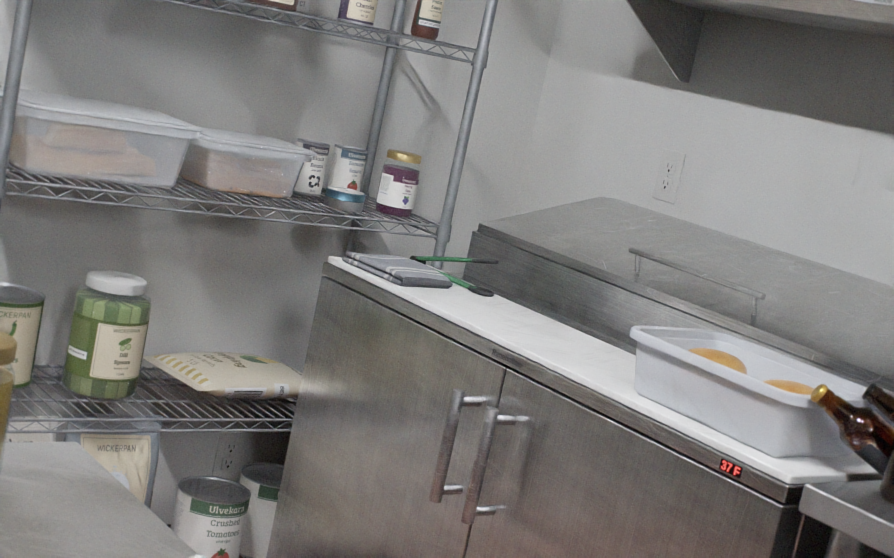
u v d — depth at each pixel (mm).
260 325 3235
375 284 2669
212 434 3235
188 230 3062
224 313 3170
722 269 2684
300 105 3145
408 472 2540
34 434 2759
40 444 1380
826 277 2632
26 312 2673
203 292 3124
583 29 3438
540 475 2258
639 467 2086
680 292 2562
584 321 2716
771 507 1888
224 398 3229
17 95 2391
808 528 1920
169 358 2958
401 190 2950
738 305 2493
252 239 3163
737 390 1981
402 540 2541
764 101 2975
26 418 2565
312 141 3067
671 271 2676
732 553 1936
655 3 3027
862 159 2770
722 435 2015
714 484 1970
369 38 3173
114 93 2881
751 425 1967
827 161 2837
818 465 1959
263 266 3198
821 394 1876
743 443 1991
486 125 3469
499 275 2927
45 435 2774
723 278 2634
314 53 3132
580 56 3440
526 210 3565
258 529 3123
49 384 2784
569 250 2809
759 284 2599
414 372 2544
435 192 3431
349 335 2719
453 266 3524
